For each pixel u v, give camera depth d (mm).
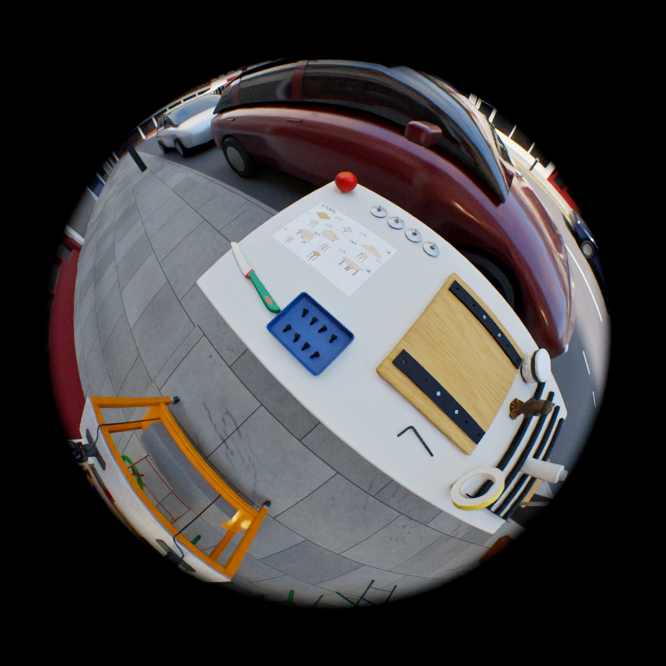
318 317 374
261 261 409
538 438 287
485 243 667
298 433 1017
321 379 350
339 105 598
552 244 548
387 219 438
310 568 703
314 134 765
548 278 539
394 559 711
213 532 775
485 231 630
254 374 1097
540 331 661
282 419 1036
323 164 947
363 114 613
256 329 373
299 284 394
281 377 351
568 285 548
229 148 1278
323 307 359
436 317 357
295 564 717
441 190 642
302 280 396
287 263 407
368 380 349
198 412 1035
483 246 684
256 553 739
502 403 310
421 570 614
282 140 910
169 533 244
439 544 719
